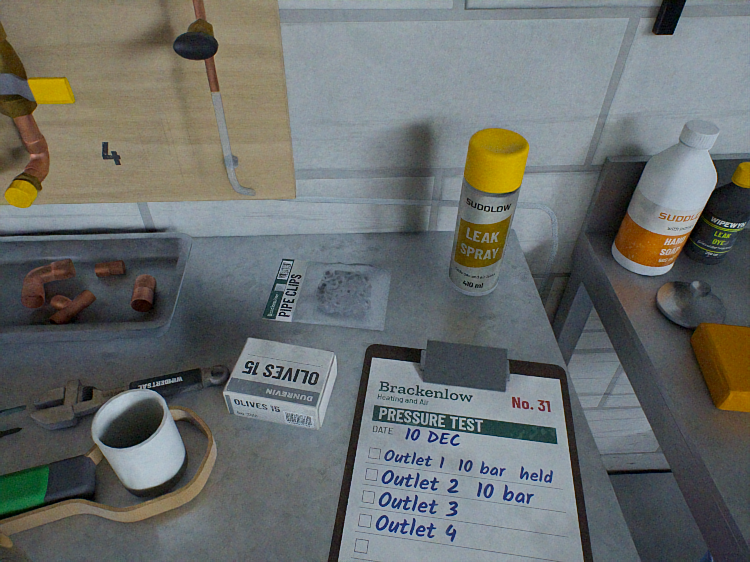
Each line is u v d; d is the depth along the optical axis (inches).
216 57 19.13
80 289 28.07
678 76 26.28
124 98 19.97
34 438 22.33
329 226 31.41
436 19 23.91
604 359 41.66
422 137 27.78
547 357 25.52
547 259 34.05
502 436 22.40
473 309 27.61
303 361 23.21
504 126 27.62
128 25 18.26
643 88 26.60
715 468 21.75
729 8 24.31
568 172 29.78
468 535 19.62
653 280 29.24
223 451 22.00
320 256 30.29
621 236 29.33
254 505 20.48
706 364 24.51
